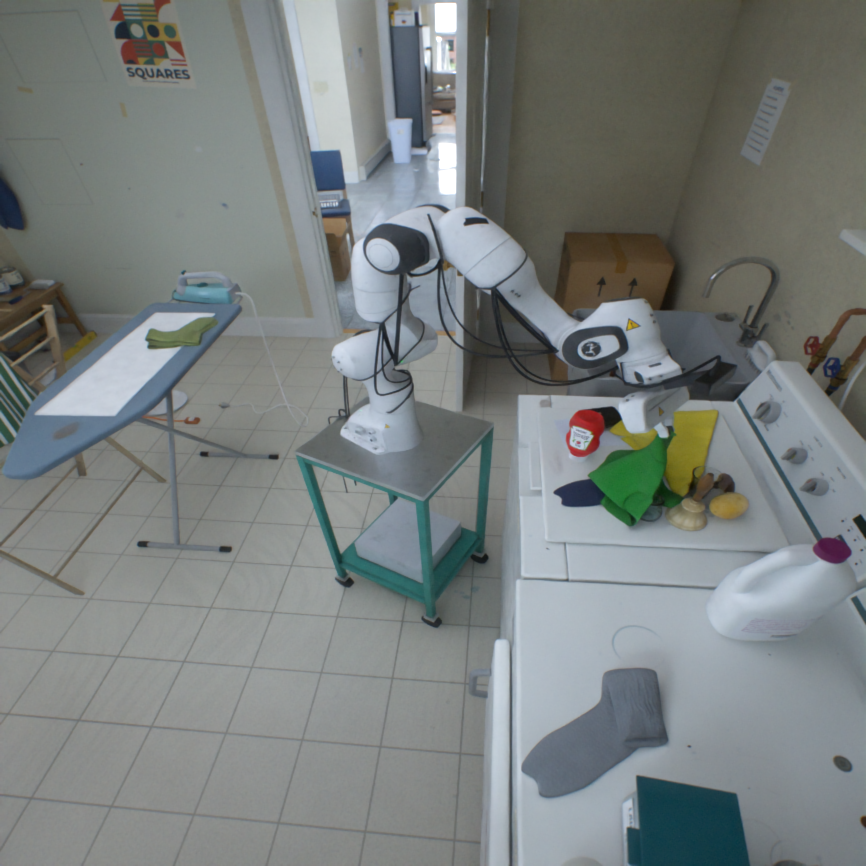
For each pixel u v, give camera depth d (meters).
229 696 1.694
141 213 3.039
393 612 1.928
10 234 3.210
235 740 1.589
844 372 1.295
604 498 1.145
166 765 1.538
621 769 0.763
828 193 1.508
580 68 2.351
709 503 1.111
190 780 1.506
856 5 1.422
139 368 1.747
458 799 1.458
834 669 0.873
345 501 2.377
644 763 0.768
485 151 2.626
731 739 0.791
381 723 1.621
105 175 2.889
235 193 2.907
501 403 2.950
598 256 2.561
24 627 1.901
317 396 3.036
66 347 3.556
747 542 1.063
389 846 1.377
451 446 1.438
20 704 1.684
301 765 1.532
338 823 1.419
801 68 1.682
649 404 0.970
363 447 1.440
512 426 2.785
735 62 2.170
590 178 2.698
